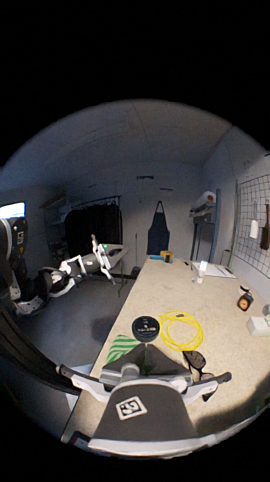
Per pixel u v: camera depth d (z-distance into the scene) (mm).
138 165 1254
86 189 1593
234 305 354
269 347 135
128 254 2139
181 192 1396
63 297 1722
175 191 1410
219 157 463
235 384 104
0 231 54
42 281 214
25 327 937
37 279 215
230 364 158
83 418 62
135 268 2202
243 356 162
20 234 121
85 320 1322
